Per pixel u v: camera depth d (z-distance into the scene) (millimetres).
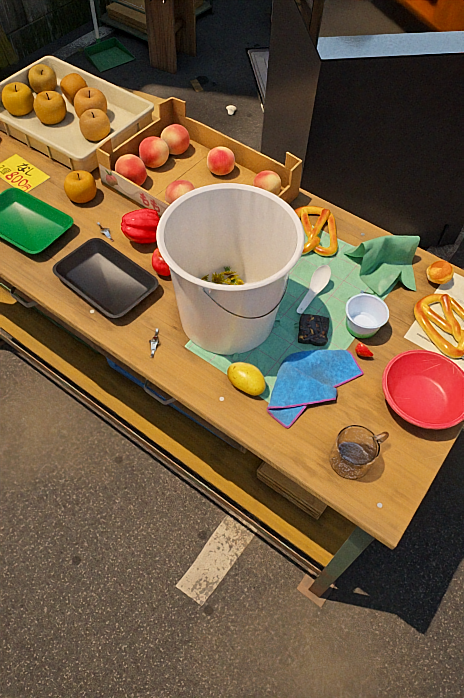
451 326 1242
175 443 1681
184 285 1035
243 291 996
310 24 1736
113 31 3455
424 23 1675
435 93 1814
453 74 1765
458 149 2025
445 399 1153
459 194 2219
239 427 1113
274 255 1190
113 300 1277
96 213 1435
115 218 1427
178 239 1141
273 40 2231
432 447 1099
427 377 1179
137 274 1304
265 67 2777
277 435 1105
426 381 1177
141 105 1610
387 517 1020
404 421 1129
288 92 2086
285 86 2121
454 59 1722
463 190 2204
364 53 1685
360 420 1128
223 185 1115
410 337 1245
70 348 1858
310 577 1711
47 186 1487
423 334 1250
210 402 1142
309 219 1443
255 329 1136
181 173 1515
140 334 1230
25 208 1435
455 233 2415
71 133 1602
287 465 1071
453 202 2252
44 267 1330
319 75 1703
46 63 1717
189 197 1098
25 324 1908
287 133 2171
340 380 1173
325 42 1682
